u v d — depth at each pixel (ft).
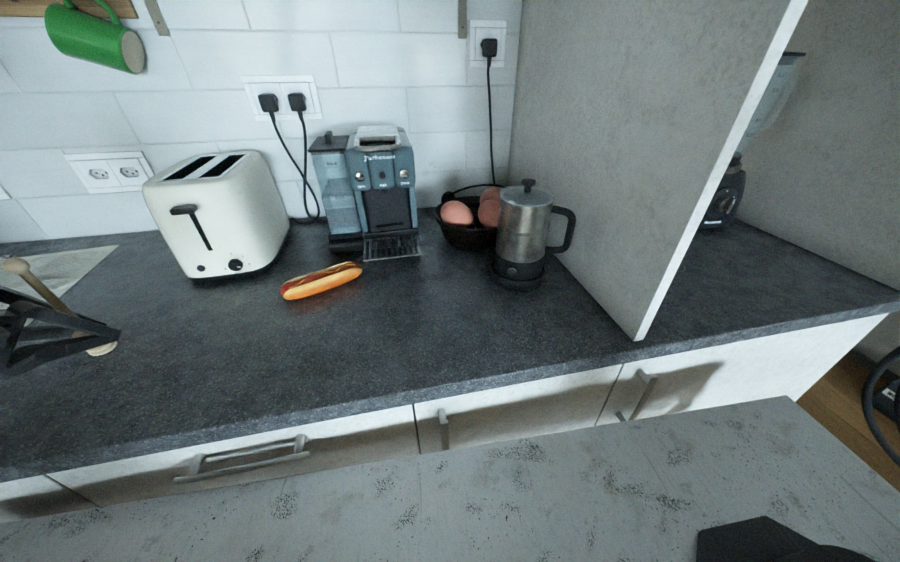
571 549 1.133
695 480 1.318
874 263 2.037
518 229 1.725
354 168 1.827
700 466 1.364
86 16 1.763
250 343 1.599
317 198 2.790
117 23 1.822
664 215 1.320
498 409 1.690
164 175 1.859
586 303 1.857
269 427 1.299
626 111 1.455
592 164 1.747
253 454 1.459
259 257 2.049
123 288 1.985
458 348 1.569
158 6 1.933
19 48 1.915
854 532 1.173
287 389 1.376
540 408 1.780
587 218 1.855
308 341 1.610
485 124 2.737
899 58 1.838
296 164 2.514
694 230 1.246
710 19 1.044
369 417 1.487
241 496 1.272
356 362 1.498
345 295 1.923
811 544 1.121
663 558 1.113
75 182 2.353
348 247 2.278
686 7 1.118
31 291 1.956
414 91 2.483
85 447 1.171
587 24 1.643
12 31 1.871
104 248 2.401
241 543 1.149
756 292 1.942
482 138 2.798
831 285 2.001
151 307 1.832
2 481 1.153
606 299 1.774
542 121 2.238
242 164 2.054
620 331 1.666
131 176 2.399
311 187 2.727
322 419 1.343
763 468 1.357
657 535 1.166
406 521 1.203
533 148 2.428
